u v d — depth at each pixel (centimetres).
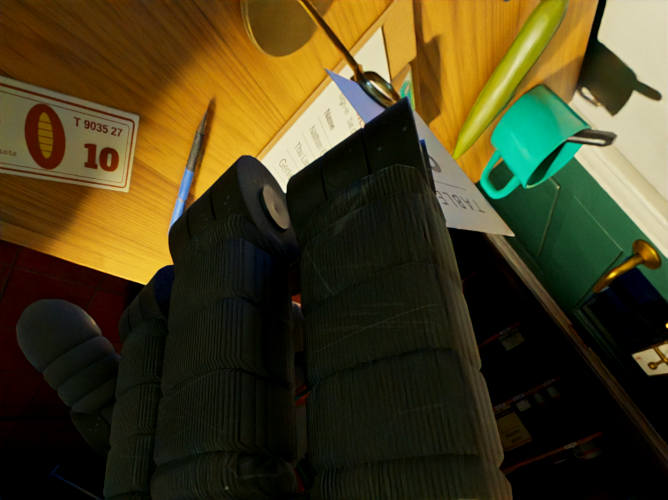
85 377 6.9
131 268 43.3
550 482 196.1
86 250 38.3
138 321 6.4
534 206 96.0
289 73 31.6
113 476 5.3
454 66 38.5
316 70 32.4
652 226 55.0
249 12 25.8
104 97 27.2
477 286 206.3
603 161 55.3
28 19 22.0
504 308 195.4
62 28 23.0
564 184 74.3
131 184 34.1
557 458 180.1
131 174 33.3
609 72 46.5
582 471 187.7
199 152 33.5
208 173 36.7
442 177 21.3
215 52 27.8
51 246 36.1
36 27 22.4
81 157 29.9
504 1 33.9
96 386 7.0
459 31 35.2
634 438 147.3
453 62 38.0
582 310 117.9
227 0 25.4
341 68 32.9
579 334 127.4
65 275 127.6
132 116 29.0
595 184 64.8
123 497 5.0
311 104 34.6
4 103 24.8
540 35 35.7
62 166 29.9
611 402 144.6
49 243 35.7
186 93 29.4
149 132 30.8
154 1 23.8
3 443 214.8
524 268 137.2
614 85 47.0
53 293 132.3
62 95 25.8
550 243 104.1
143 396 5.4
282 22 27.2
